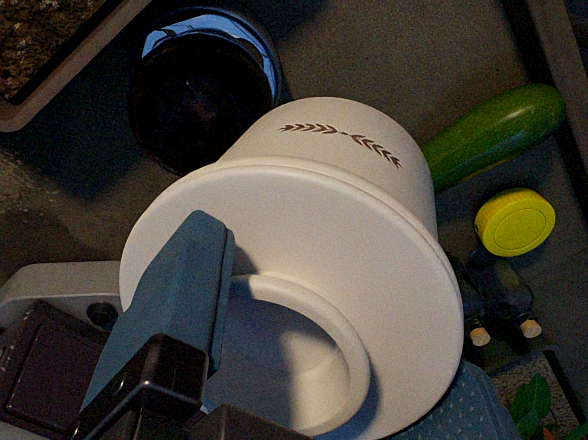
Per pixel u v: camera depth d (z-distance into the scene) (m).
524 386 0.479
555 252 0.505
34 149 0.384
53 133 0.377
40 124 0.373
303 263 0.135
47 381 0.353
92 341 0.412
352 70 0.373
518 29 0.358
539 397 0.469
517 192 0.435
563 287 0.540
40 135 0.377
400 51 0.369
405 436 0.160
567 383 0.548
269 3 0.339
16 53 0.295
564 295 0.547
